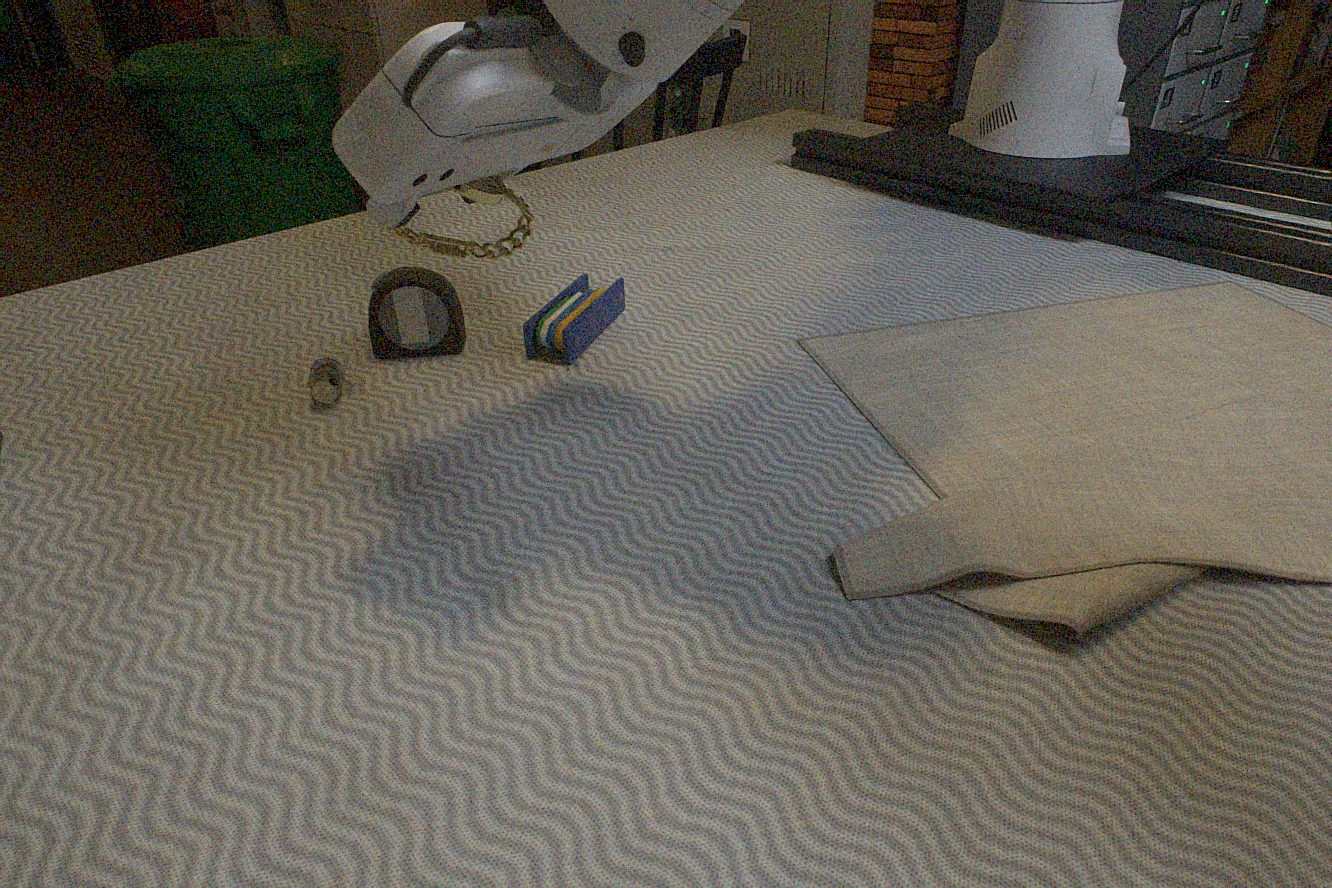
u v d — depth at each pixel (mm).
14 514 483
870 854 304
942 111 1116
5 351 661
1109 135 892
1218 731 345
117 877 302
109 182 4060
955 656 381
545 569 436
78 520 478
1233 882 293
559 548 449
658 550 446
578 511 476
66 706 367
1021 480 472
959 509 447
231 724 357
